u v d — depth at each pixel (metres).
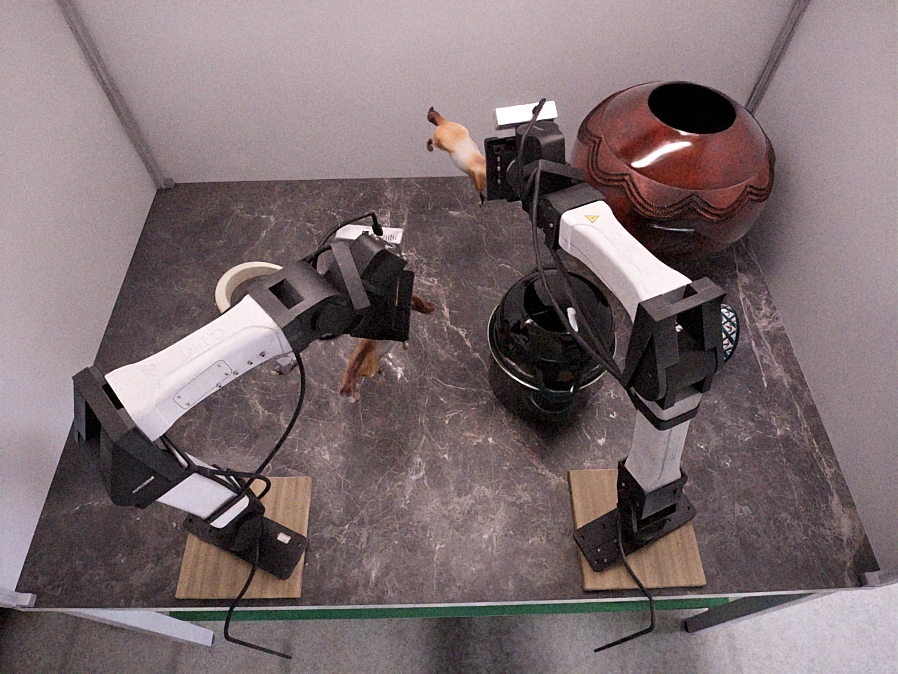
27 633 1.541
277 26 1.077
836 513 0.946
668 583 0.872
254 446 1.017
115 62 1.125
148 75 1.152
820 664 1.495
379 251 0.656
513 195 0.924
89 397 0.530
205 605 0.873
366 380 1.089
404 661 1.510
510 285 1.213
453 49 1.125
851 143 0.944
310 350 1.126
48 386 0.978
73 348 1.049
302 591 0.885
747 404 1.058
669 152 0.953
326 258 1.255
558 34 1.104
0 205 0.874
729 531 0.932
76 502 0.961
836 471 0.986
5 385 0.878
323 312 0.617
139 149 1.282
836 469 0.988
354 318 0.691
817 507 0.952
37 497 0.942
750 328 1.151
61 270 1.019
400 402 1.063
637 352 0.636
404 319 0.807
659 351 0.611
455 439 1.023
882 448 0.890
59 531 0.934
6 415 0.879
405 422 1.041
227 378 0.599
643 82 1.193
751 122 0.996
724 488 0.971
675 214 0.966
